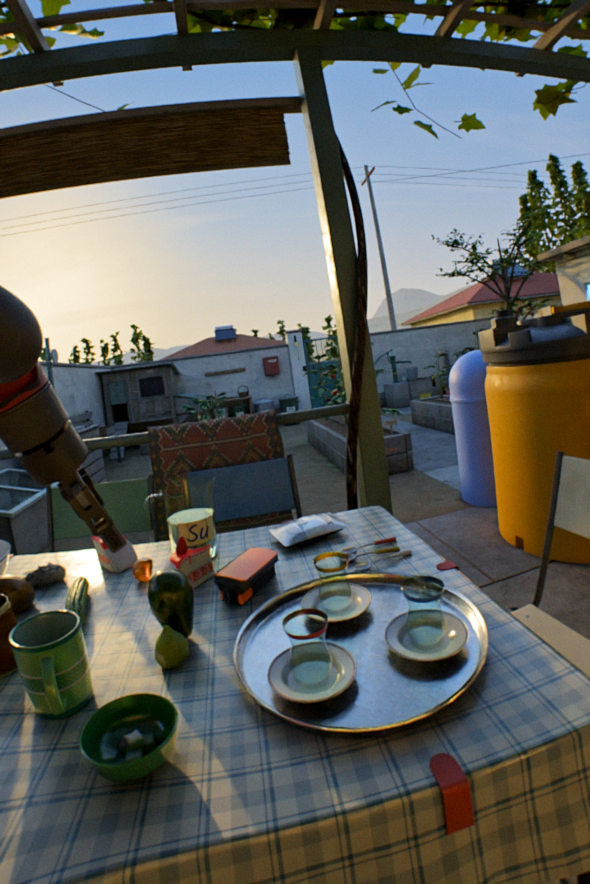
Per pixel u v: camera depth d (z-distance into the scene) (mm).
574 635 732
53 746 358
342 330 1553
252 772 321
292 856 256
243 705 418
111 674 487
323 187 1565
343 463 4011
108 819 280
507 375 1976
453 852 267
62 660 410
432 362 8672
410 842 265
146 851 255
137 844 260
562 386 1709
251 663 494
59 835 270
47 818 283
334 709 392
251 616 581
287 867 255
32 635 457
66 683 408
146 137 1625
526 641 438
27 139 1567
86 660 445
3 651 481
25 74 1476
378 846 263
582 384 1655
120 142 1616
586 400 1645
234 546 908
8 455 1390
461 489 2807
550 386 1749
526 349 1840
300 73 1601
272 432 1496
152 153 1621
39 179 1561
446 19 1635
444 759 302
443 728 339
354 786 293
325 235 1607
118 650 544
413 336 8661
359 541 845
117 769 296
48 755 346
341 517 1000
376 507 1030
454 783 276
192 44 1548
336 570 576
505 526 2057
